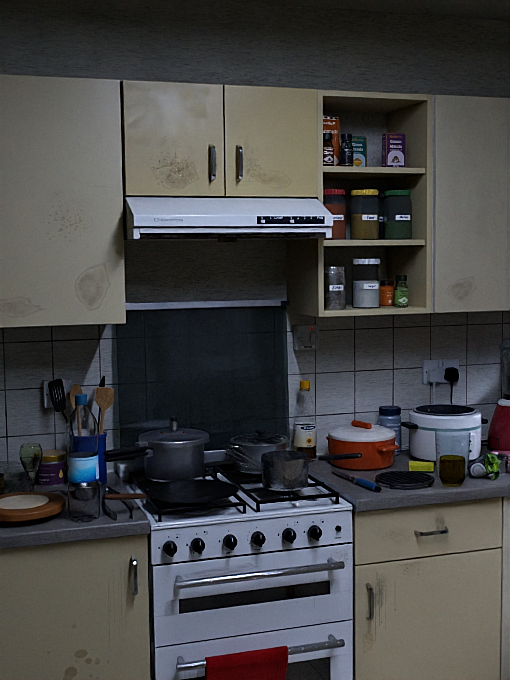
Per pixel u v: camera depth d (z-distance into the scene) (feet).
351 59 10.492
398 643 9.147
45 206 8.574
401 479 9.333
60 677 8.134
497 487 9.268
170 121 8.863
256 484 9.731
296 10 10.245
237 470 9.812
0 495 8.593
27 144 8.478
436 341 11.131
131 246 9.908
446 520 9.195
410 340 11.023
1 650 7.956
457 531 9.245
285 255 10.450
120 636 8.270
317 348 10.546
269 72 10.211
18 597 7.962
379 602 9.043
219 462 10.419
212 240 10.074
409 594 9.138
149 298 10.016
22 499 8.419
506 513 9.403
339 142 10.512
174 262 10.066
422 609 9.198
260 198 9.225
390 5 10.303
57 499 8.431
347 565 8.876
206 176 9.016
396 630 9.128
